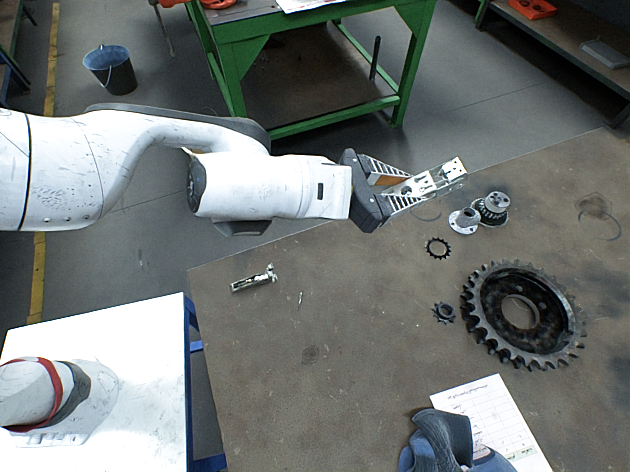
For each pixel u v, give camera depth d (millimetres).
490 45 2701
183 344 798
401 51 2681
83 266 1664
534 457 551
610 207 827
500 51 2650
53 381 577
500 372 624
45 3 3297
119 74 2297
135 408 725
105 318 838
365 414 591
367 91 2048
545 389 607
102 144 314
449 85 2419
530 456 552
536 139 2092
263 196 380
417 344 656
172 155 2084
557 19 2477
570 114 2215
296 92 2058
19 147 260
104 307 1543
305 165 405
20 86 2447
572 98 2307
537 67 2519
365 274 741
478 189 867
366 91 2048
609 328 664
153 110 377
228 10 1339
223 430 582
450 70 2522
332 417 590
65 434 693
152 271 1640
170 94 2432
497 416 584
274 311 699
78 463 673
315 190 398
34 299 1572
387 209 450
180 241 1733
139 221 1809
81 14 3152
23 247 1733
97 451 683
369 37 2810
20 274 1647
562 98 2309
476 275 696
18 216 274
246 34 1353
